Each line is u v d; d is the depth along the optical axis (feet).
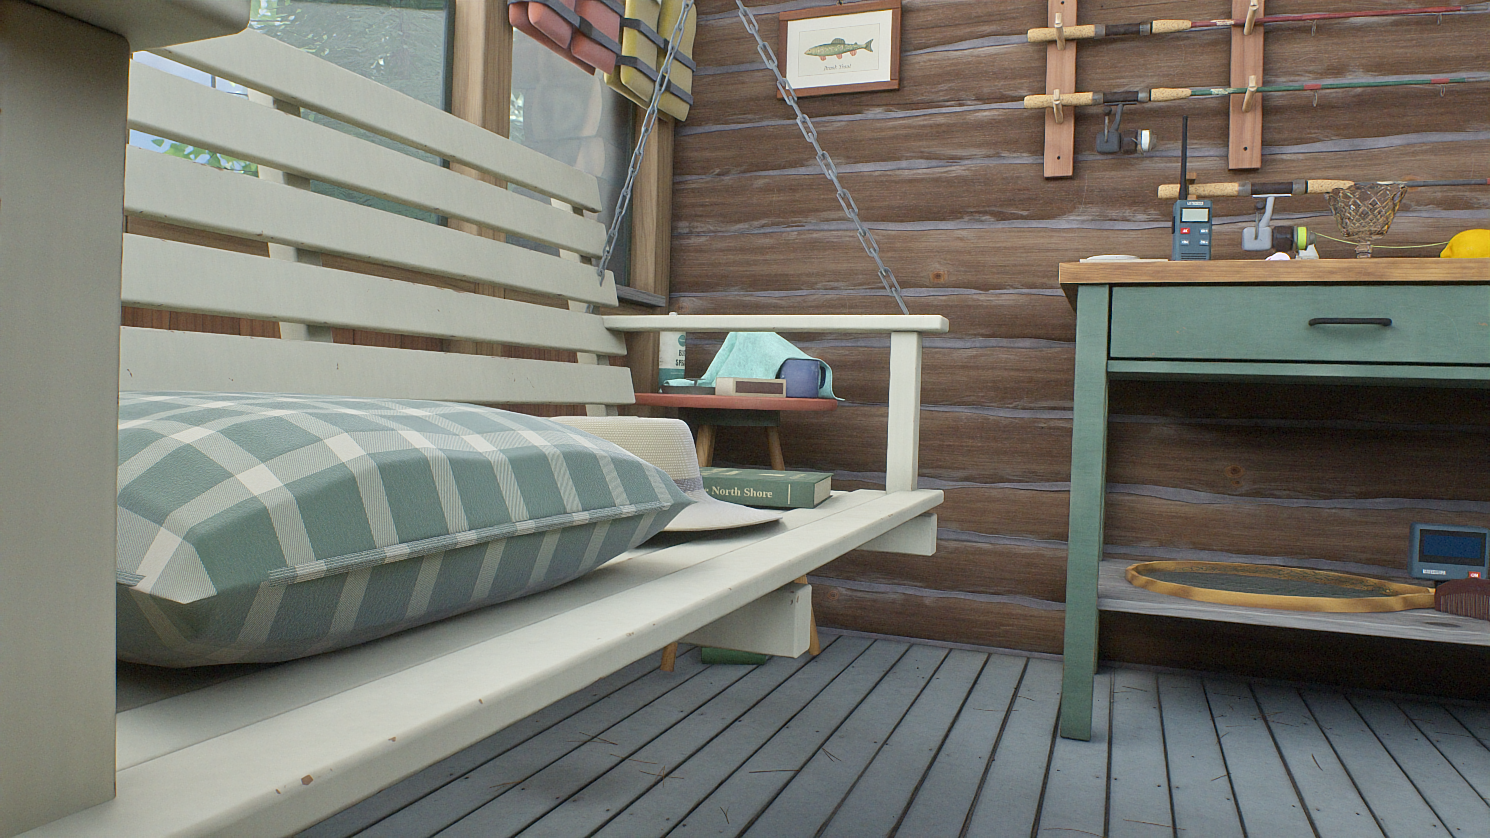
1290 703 5.943
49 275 0.793
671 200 7.917
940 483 7.173
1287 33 6.275
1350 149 6.160
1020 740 5.187
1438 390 5.968
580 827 3.975
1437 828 4.126
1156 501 6.608
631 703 5.623
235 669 1.382
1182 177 5.525
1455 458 5.935
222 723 1.120
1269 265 4.812
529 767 4.603
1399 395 6.050
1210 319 4.951
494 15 5.630
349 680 1.308
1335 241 6.179
